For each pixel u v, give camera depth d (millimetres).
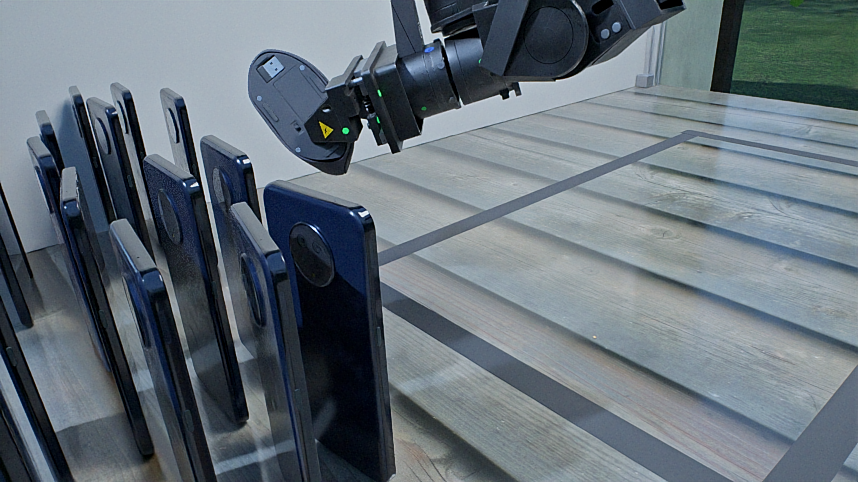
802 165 822
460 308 516
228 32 728
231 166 364
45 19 602
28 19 593
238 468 359
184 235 345
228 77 745
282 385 258
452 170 857
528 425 383
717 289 528
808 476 335
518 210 712
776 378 414
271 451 371
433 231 665
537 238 639
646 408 393
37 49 606
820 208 683
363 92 463
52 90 625
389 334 484
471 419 390
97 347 447
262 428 390
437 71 470
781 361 431
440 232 662
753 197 721
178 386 237
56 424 399
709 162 848
